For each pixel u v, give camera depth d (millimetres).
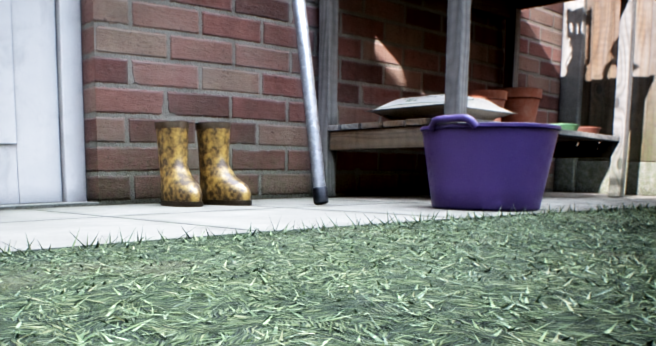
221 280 471
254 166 1976
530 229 903
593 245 694
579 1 2851
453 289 428
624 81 2269
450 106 1674
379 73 2236
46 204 1608
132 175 1736
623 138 2305
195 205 1537
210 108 1847
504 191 1318
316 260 575
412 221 1011
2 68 1565
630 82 2272
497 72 2665
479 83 2599
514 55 2602
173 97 1769
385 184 2347
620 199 2185
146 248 680
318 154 1588
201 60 1802
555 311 352
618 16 2753
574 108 2953
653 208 1582
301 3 1562
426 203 1697
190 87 1796
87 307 379
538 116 2918
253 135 1954
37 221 1115
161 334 313
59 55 1641
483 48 2580
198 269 518
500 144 1286
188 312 362
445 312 357
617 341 291
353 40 2136
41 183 1683
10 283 467
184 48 1763
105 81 1644
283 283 456
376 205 1580
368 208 1440
